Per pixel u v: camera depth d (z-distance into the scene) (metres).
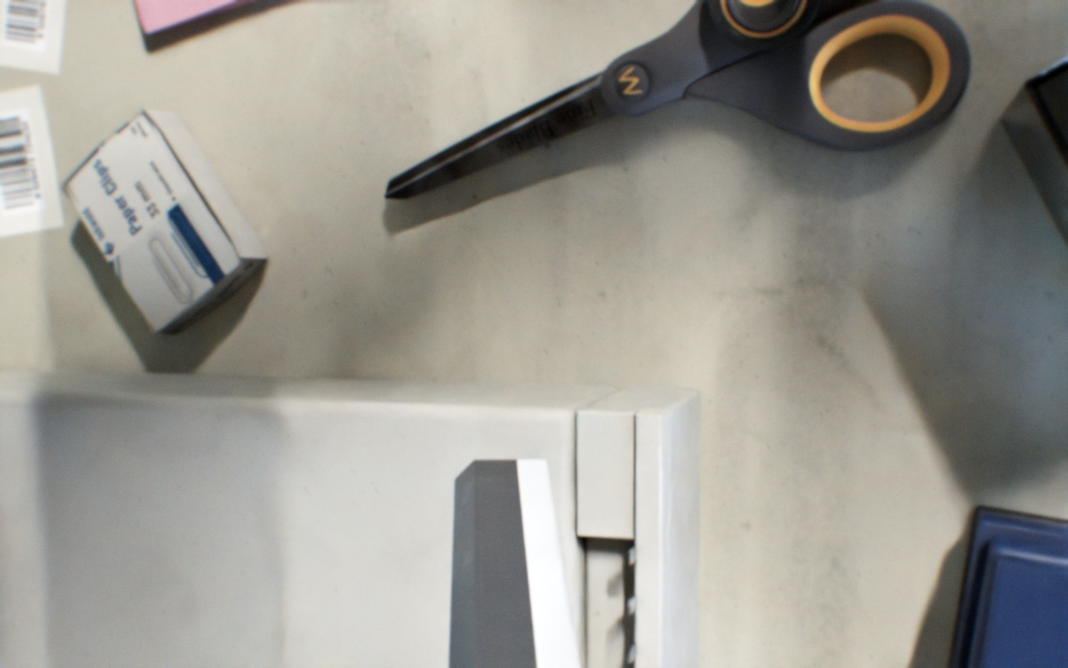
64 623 0.386
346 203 0.414
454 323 0.409
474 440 0.337
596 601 0.342
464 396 0.359
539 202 0.394
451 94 0.397
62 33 0.436
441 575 0.346
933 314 0.364
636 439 0.321
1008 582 0.327
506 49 0.390
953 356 0.364
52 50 0.437
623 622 0.341
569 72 0.385
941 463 0.369
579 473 0.329
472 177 0.399
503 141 0.384
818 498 0.382
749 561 0.391
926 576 0.375
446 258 0.406
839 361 0.374
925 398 0.368
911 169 0.360
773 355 0.379
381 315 0.416
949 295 0.362
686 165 0.379
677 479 0.344
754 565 0.391
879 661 0.383
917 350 0.367
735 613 0.395
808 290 0.373
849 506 0.379
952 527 0.371
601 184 0.387
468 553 0.098
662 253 0.385
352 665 0.358
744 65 0.356
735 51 0.356
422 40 0.398
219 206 0.413
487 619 0.087
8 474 0.384
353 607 0.355
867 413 0.373
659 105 0.366
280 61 0.413
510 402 0.344
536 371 0.403
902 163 0.360
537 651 0.083
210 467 0.363
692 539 0.373
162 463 0.367
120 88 0.433
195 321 0.433
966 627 0.354
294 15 0.409
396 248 0.411
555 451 0.330
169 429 0.365
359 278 0.416
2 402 0.382
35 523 0.384
